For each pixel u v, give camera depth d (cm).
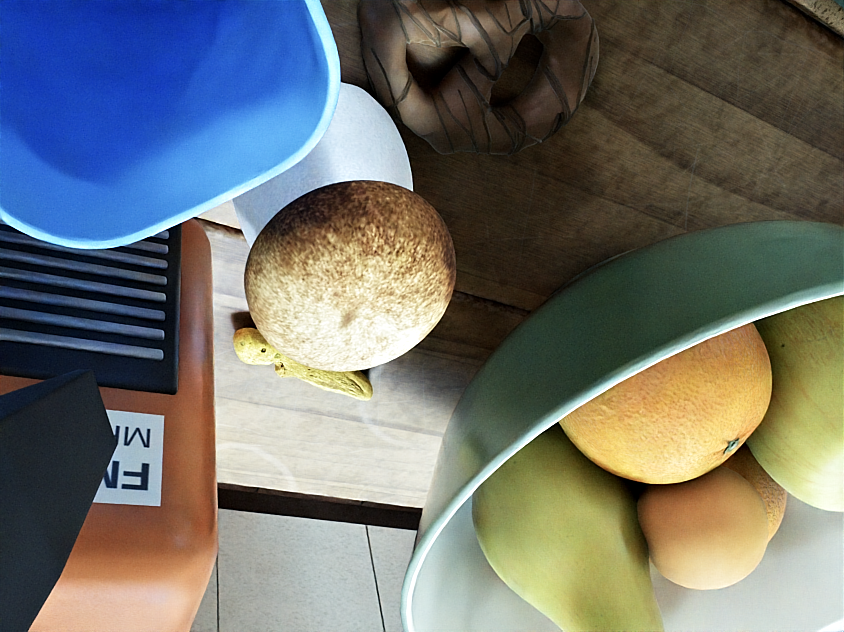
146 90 15.8
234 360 29.4
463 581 31.3
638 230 28.7
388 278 16.9
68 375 7.4
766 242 21.3
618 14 22.6
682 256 22.1
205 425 17.5
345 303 17.2
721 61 24.3
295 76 13.3
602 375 18.7
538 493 27.2
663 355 18.2
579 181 26.6
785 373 25.9
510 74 23.2
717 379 23.4
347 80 22.4
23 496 6.5
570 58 21.8
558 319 23.0
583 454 28.1
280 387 31.0
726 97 25.3
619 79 24.1
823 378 24.9
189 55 16.2
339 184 16.8
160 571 14.7
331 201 16.5
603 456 25.6
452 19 20.4
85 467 7.5
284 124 13.1
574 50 21.6
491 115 23.0
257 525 176.3
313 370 29.1
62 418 7.0
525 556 27.1
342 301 17.1
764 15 23.5
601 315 21.3
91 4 17.3
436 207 26.2
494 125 23.0
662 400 23.5
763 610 35.3
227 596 160.1
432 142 23.2
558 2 20.3
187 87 15.4
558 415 19.1
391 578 183.3
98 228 13.1
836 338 25.3
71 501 7.2
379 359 18.9
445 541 29.8
